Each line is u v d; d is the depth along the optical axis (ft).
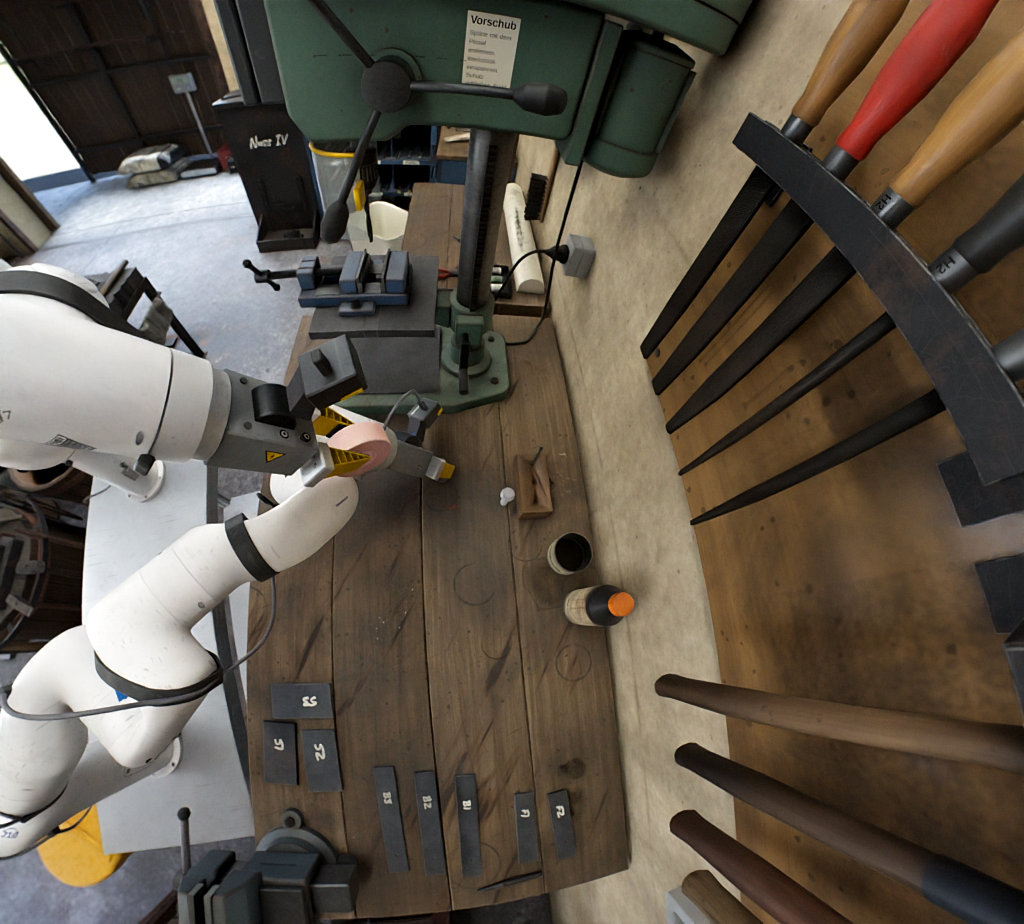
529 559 2.159
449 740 1.652
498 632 1.951
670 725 1.366
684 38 0.659
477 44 0.728
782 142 0.531
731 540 1.058
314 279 1.626
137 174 6.932
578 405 2.590
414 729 1.646
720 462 1.117
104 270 5.739
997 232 0.242
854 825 0.330
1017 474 0.254
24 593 2.178
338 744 1.529
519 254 3.150
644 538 1.717
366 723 1.610
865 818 0.460
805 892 0.371
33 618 2.310
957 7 0.187
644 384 1.693
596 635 2.033
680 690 0.791
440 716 1.701
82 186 7.071
